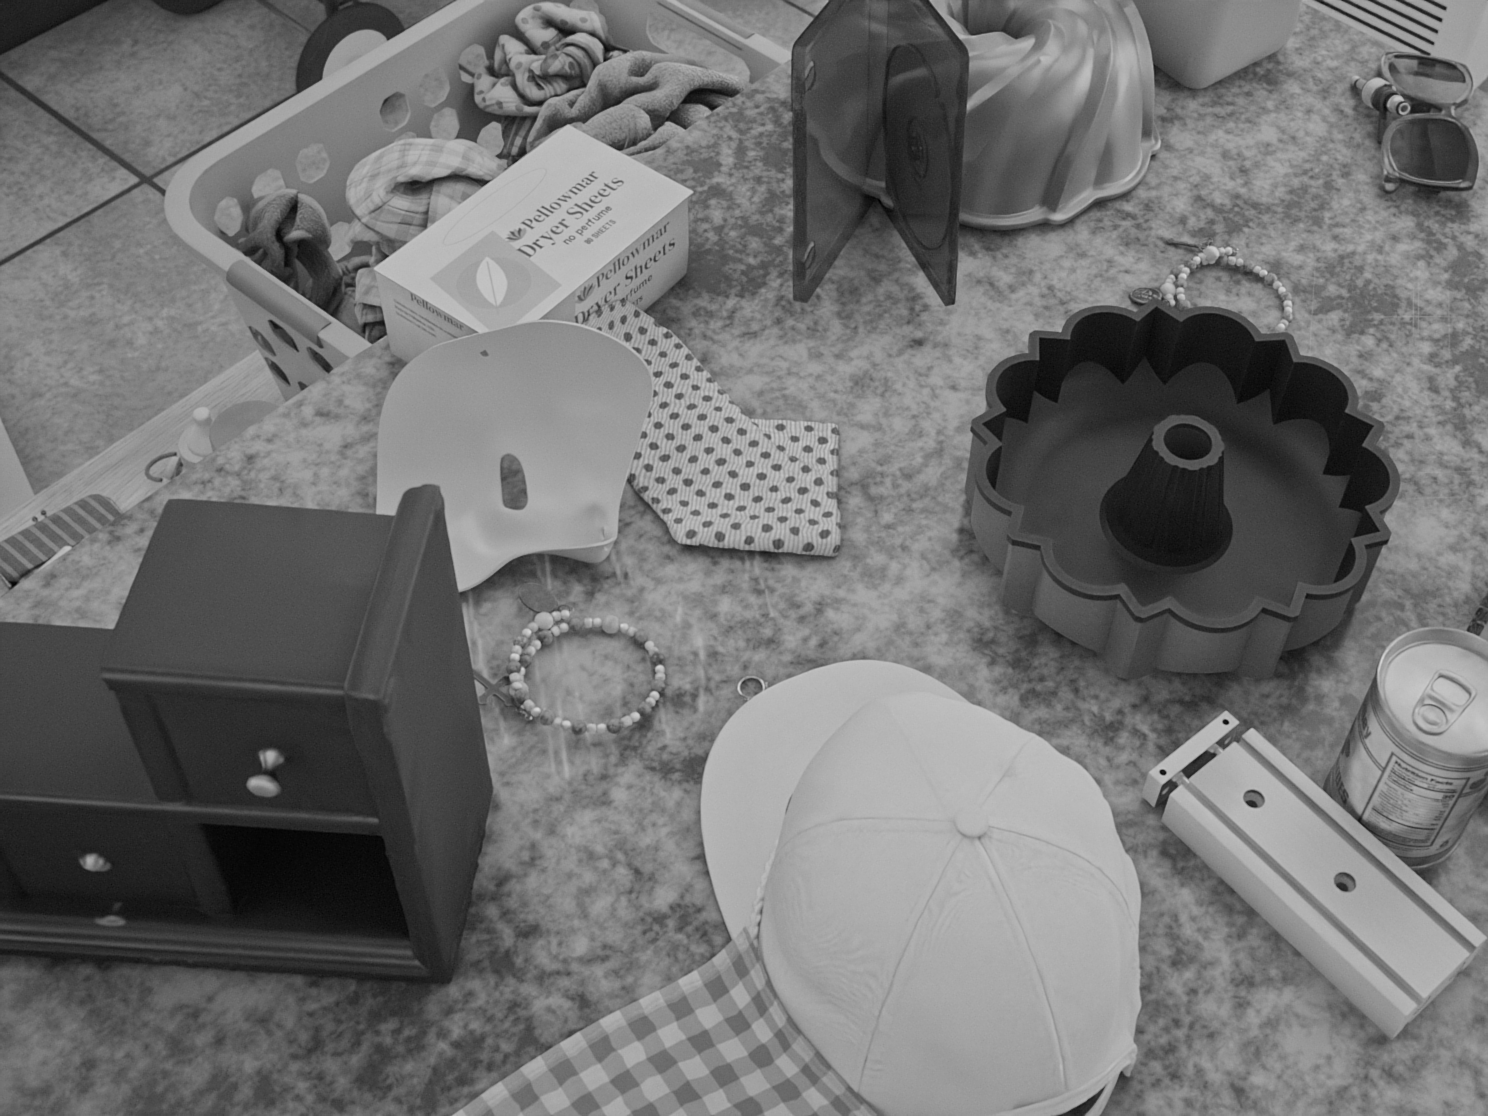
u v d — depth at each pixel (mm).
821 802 829
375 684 703
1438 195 1292
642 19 1731
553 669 991
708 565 1042
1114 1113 859
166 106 2608
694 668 998
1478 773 883
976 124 1193
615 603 1021
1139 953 911
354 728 721
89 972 867
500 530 1029
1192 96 1342
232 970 867
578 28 1685
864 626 1023
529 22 1676
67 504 1584
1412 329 1205
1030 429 1115
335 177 1626
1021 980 783
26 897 865
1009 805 815
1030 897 793
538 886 911
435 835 812
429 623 768
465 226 1101
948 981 781
